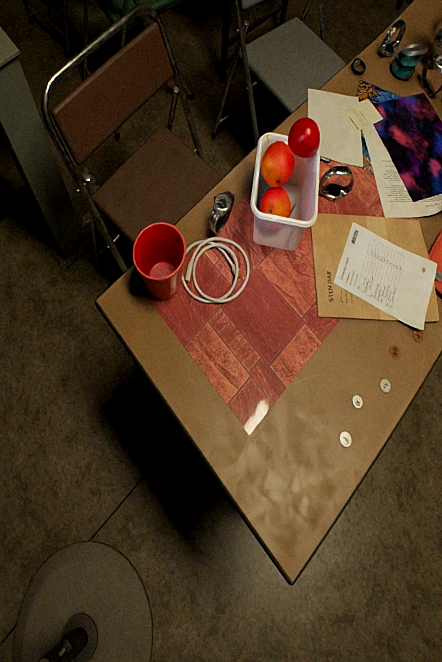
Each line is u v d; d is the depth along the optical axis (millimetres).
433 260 824
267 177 769
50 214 1400
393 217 861
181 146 1255
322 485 669
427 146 935
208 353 745
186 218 849
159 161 1232
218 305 780
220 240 824
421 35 1087
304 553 632
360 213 863
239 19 1263
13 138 1104
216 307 778
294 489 666
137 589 1173
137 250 721
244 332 761
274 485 667
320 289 791
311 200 763
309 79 1378
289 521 649
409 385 732
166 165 1227
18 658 1095
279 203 780
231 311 776
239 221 849
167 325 763
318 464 680
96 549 1208
